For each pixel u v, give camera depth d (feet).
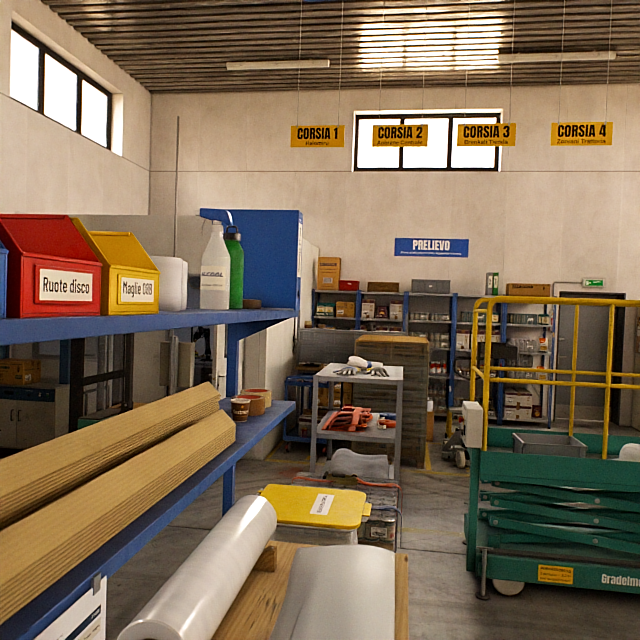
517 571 11.494
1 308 1.771
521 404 28.461
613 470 11.161
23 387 19.999
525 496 11.877
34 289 1.920
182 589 4.317
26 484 2.598
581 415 30.808
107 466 3.316
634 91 29.175
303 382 21.735
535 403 30.328
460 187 30.596
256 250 5.995
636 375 13.237
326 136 20.545
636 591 11.166
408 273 31.133
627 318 29.527
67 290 2.096
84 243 2.338
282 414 5.868
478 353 13.212
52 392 19.906
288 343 24.591
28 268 1.890
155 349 21.344
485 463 11.522
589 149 29.575
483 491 13.542
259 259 5.993
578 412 30.826
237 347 6.689
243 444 4.504
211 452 4.030
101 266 2.334
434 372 29.301
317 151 31.692
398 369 13.922
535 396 30.318
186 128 32.784
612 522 11.480
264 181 32.188
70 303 2.122
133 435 3.631
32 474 2.672
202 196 32.754
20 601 2.035
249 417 5.558
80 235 2.340
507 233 30.300
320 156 31.675
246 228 6.005
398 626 5.066
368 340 20.643
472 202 30.524
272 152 32.073
